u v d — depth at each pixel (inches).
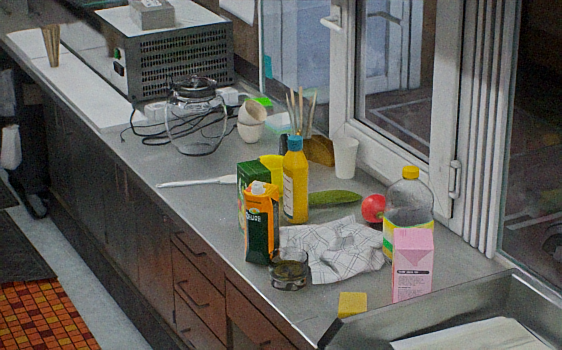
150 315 151.98
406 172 107.33
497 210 111.38
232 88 152.25
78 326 159.36
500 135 107.47
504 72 104.53
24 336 156.89
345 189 128.08
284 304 105.86
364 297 104.49
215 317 131.98
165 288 145.80
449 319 103.94
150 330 153.58
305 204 119.43
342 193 124.06
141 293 155.58
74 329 158.65
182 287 139.82
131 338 157.07
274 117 144.19
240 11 152.64
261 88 152.61
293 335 102.87
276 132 142.26
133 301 157.50
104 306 164.59
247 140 139.08
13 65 175.41
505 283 105.65
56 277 169.59
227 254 114.41
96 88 154.55
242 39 261.72
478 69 108.09
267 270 111.55
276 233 111.54
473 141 111.62
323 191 124.06
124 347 155.04
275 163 127.34
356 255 110.61
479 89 109.06
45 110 179.25
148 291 152.53
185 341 143.66
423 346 100.58
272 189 109.63
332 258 110.34
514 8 101.87
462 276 110.68
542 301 102.22
